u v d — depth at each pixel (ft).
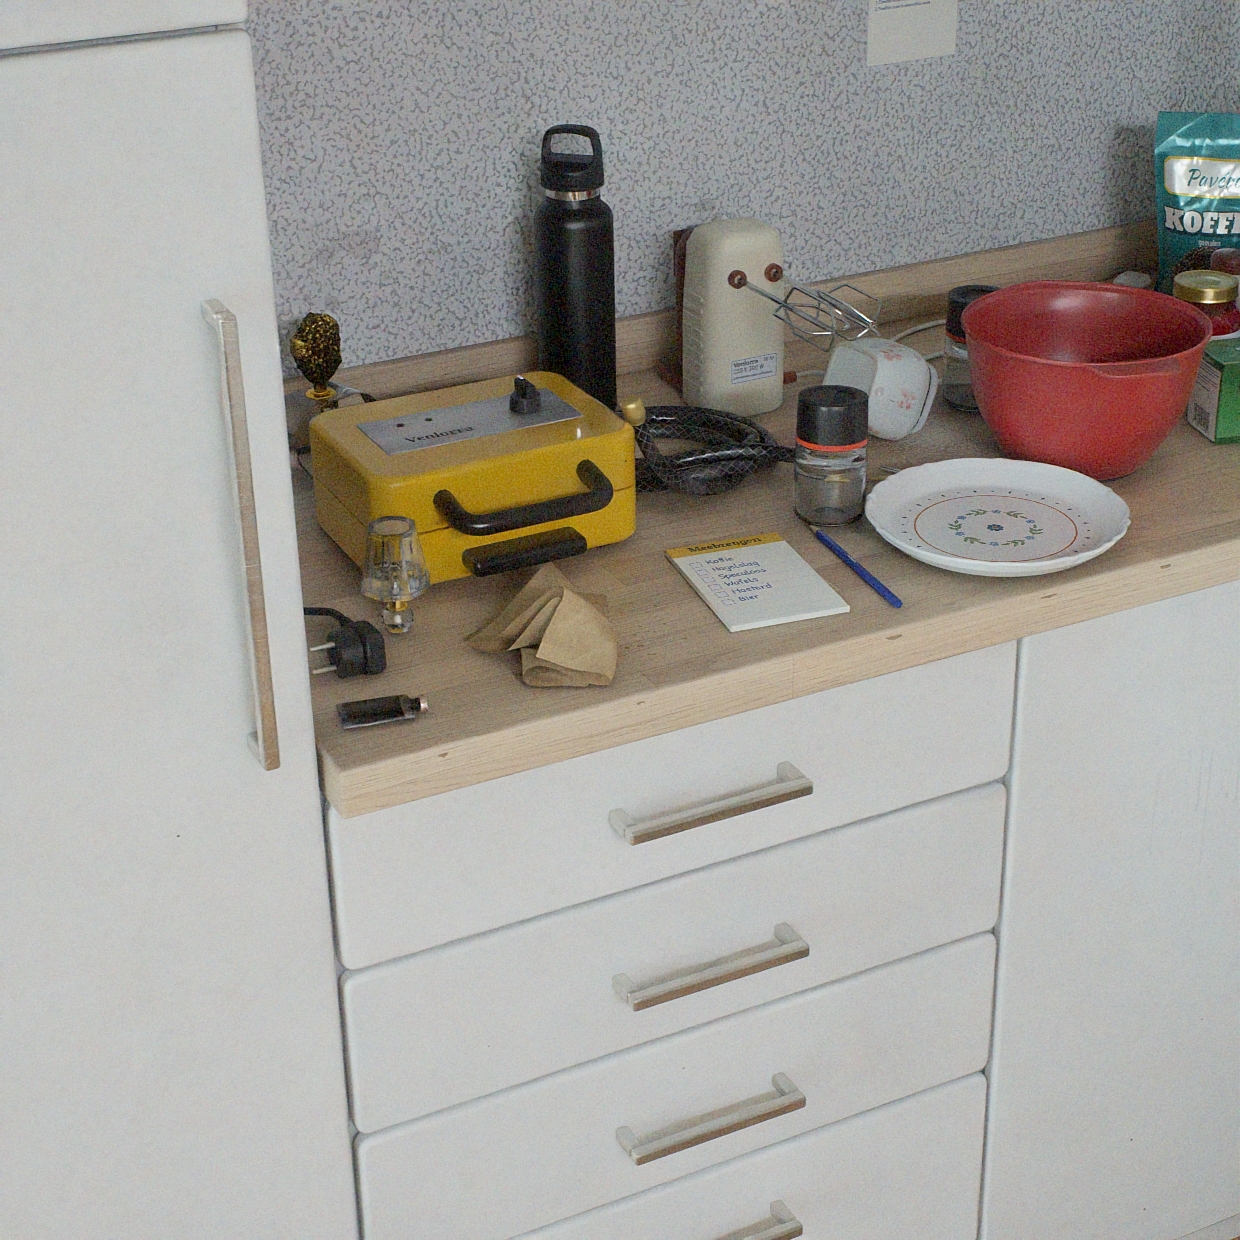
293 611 4.974
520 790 5.456
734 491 6.455
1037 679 6.106
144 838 5.031
